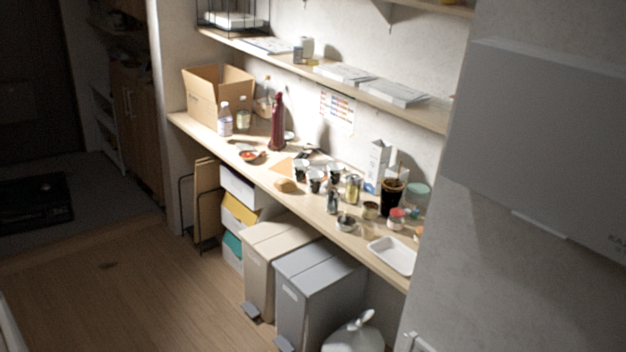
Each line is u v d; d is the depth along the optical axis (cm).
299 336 219.0
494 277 121.2
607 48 87.5
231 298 259.6
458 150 106.5
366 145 211.2
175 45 250.1
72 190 345.1
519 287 116.3
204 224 284.9
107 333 231.7
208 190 271.7
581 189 87.8
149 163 309.7
